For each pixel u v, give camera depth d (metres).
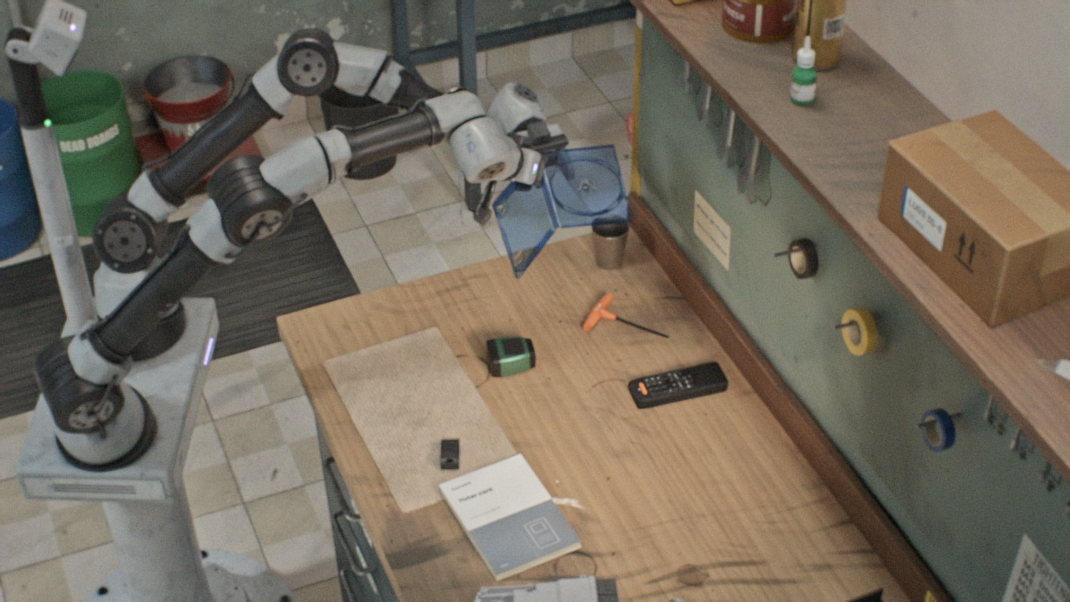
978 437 2.118
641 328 2.885
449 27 5.045
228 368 4.152
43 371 2.593
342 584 3.343
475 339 2.876
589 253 3.061
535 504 2.547
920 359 2.215
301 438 3.955
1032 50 1.813
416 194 4.724
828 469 2.564
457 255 4.502
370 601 3.023
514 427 2.705
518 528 2.510
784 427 2.684
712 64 2.115
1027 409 1.609
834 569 2.457
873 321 2.275
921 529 2.336
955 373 2.134
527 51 5.213
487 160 2.504
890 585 2.429
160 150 4.724
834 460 2.540
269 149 4.913
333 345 2.867
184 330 3.013
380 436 2.684
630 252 3.062
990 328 1.706
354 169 2.486
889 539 2.421
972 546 2.204
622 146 4.902
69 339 2.605
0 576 3.606
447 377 2.794
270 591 3.521
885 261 1.797
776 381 2.682
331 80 2.832
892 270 1.786
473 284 2.993
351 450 2.666
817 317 2.485
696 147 2.749
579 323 2.906
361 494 2.589
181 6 4.618
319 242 4.546
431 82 5.137
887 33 2.106
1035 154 1.766
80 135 4.351
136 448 2.748
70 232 2.671
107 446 2.683
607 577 2.452
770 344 2.724
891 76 2.093
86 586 3.587
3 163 4.329
